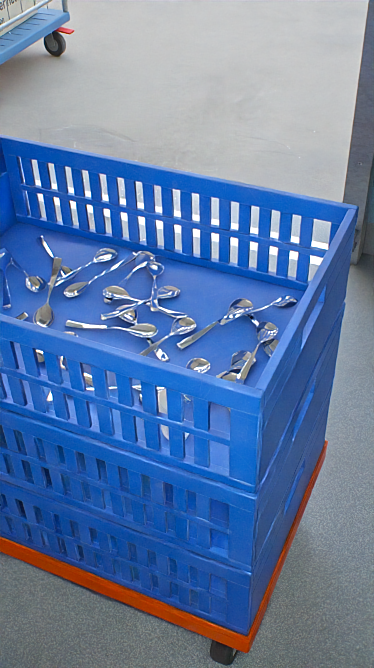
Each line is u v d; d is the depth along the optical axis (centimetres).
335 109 276.0
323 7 359.6
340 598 130.8
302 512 129.0
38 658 124.0
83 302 115.7
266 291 116.6
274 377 80.7
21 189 128.0
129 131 266.6
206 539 98.9
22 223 132.8
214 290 117.1
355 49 319.0
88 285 117.6
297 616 128.5
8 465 109.8
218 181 110.4
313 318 96.1
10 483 112.2
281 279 116.7
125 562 111.8
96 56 319.9
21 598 132.2
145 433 89.9
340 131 262.8
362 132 179.7
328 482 149.5
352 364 174.7
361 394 167.4
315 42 326.1
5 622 128.9
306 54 316.1
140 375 83.1
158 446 90.5
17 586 133.9
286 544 121.3
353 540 139.4
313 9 357.8
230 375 102.3
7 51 283.4
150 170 114.2
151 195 117.4
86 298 116.4
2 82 301.6
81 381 88.8
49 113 279.1
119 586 116.4
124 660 123.4
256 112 275.7
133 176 116.2
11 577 135.3
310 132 262.7
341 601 130.3
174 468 92.1
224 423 96.3
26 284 118.4
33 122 273.8
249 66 308.0
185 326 110.6
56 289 118.3
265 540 102.4
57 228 130.1
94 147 258.1
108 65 312.2
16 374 93.1
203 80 298.5
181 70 306.5
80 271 121.7
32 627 128.1
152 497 98.0
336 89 289.1
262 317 112.0
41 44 331.9
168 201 116.8
